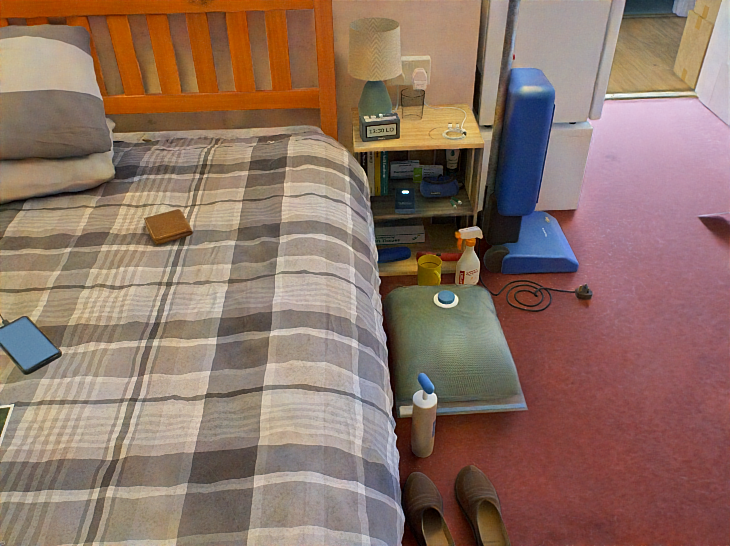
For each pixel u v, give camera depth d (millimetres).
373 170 2226
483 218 2374
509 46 1965
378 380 1299
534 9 2184
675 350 2017
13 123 1606
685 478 1659
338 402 1178
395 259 2337
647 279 2293
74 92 1666
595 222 2580
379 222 2524
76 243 1577
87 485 1045
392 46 1977
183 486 1038
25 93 1610
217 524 979
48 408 1169
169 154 1940
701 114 3343
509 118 2043
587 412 1831
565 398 1872
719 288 2249
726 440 1749
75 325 1345
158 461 1078
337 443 1107
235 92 2162
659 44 4167
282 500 1000
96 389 1208
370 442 1148
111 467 1073
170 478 1057
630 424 1796
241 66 2110
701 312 2153
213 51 2147
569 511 1591
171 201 1739
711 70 3336
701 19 3488
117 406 1174
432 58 2196
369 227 1760
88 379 1223
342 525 993
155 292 1433
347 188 1803
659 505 1600
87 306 1393
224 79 2205
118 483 1047
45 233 1616
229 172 1841
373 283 1595
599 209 2654
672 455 1714
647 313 2153
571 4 2180
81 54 1739
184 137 2112
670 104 3445
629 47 4132
